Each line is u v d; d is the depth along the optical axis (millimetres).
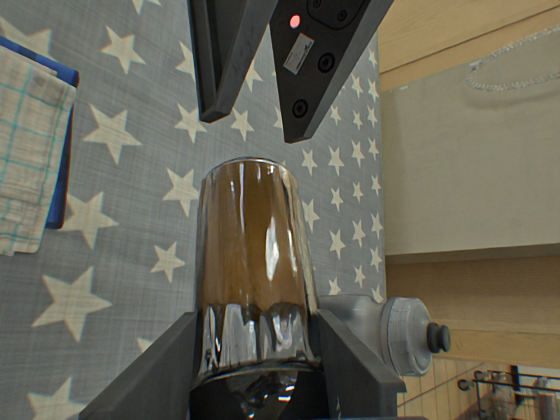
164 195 349
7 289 244
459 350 2647
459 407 3243
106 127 313
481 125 827
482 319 980
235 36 110
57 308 266
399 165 929
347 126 673
